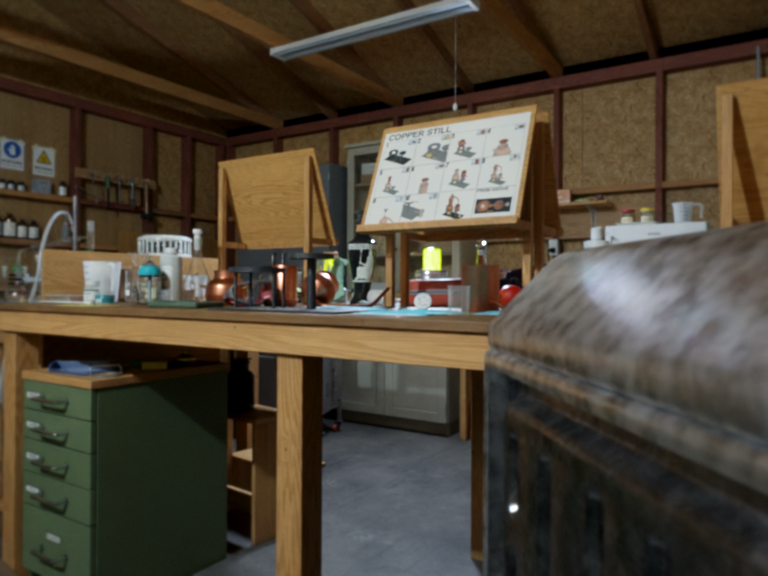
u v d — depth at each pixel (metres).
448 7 2.870
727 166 1.323
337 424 3.936
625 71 3.695
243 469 2.591
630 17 3.473
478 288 1.412
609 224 3.739
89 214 4.566
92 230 4.586
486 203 1.451
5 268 3.893
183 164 5.249
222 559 2.082
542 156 1.547
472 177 1.502
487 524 0.552
